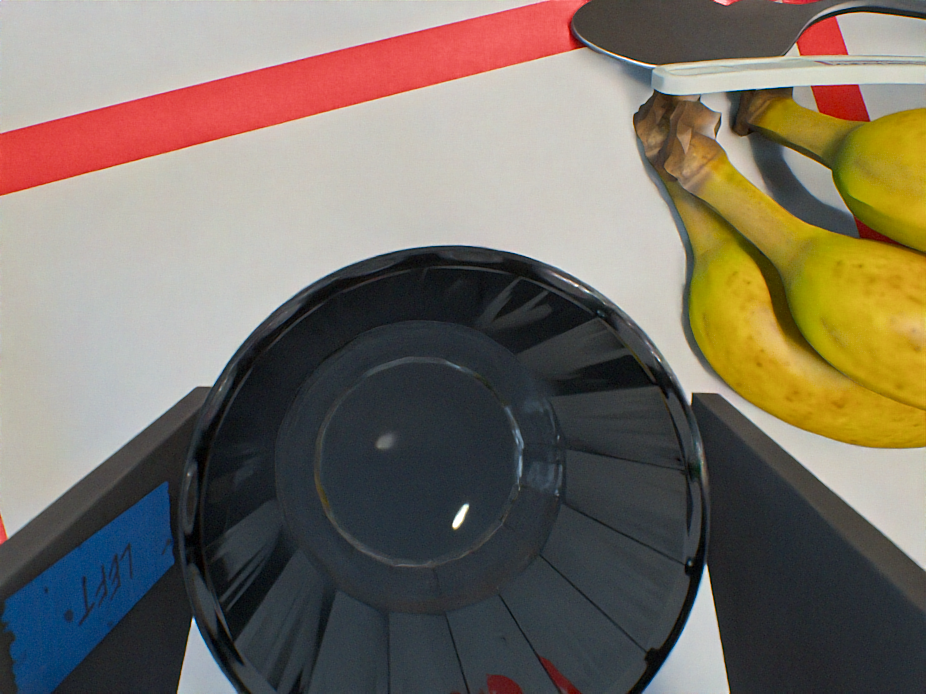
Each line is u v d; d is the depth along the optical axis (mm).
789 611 78
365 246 186
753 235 167
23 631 59
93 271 176
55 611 64
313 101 186
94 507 72
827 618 70
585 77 196
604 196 195
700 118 172
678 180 187
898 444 180
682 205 188
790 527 78
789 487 78
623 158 197
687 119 170
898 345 141
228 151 182
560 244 193
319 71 186
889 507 202
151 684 86
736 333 174
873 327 143
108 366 175
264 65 185
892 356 143
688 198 186
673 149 175
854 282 147
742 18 196
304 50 186
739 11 197
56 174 176
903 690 57
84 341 175
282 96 185
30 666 60
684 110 169
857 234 205
